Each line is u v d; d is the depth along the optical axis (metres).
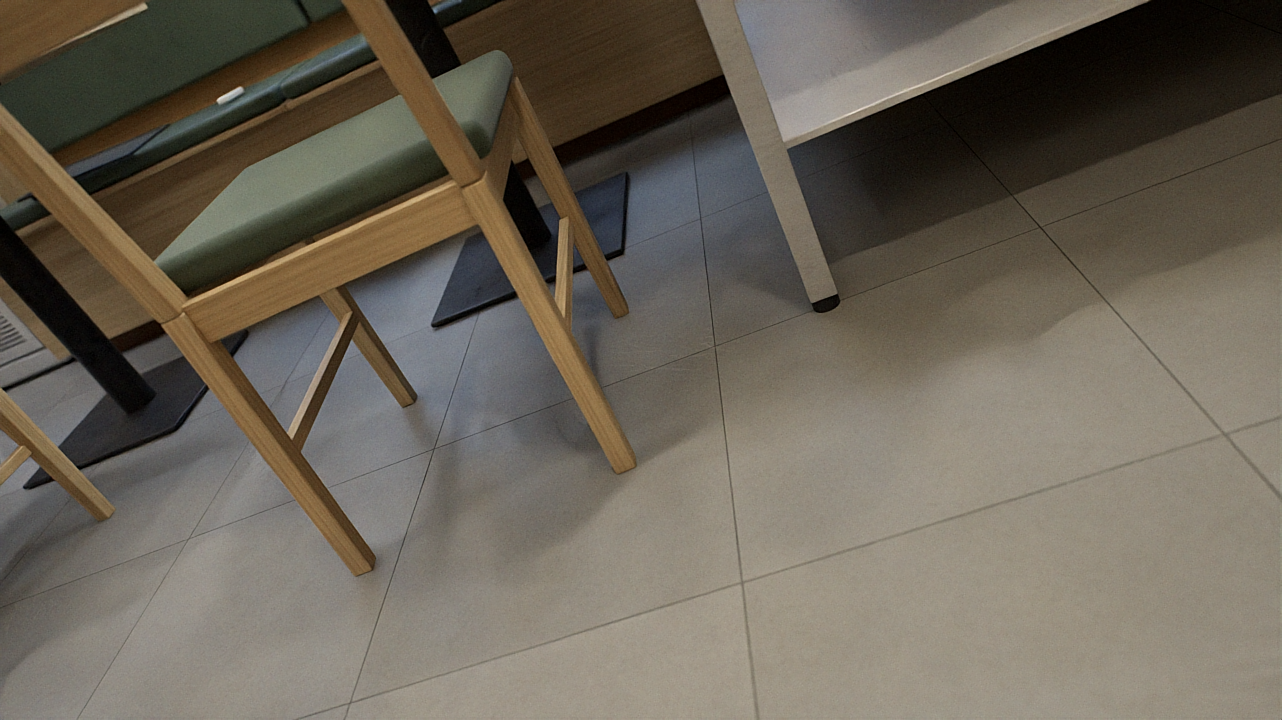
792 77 1.316
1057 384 0.931
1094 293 1.024
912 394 1.011
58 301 1.895
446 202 0.957
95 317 2.430
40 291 1.871
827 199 1.495
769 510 0.955
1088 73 1.476
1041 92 1.491
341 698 0.991
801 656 0.790
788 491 0.966
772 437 1.051
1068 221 1.159
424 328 1.761
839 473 0.957
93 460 1.894
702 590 0.901
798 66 1.346
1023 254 1.141
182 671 1.157
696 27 2.048
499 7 1.996
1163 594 0.700
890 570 0.826
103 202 2.255
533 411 1.327
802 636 0.807
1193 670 0.645
